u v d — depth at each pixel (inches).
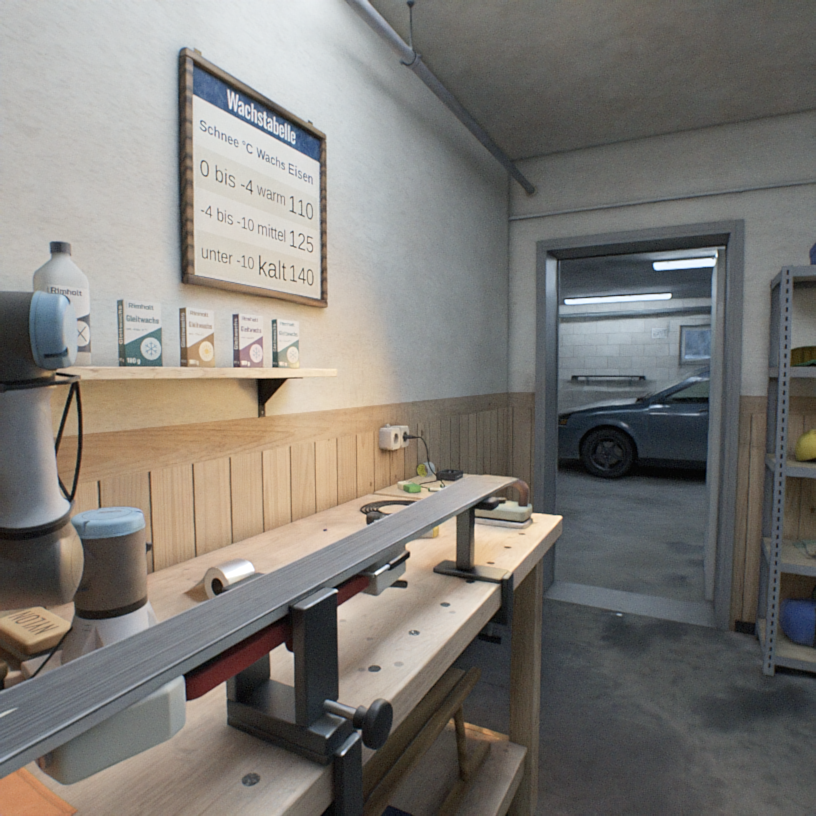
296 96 57.82
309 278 60.03
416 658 30.53
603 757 71.62
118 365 40.80
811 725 76.80
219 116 47.98
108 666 17.07
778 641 94.25
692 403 247.42
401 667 29.58
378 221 73.48
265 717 23.25
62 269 33.21
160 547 44.48
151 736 16.60
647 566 144.19
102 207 39.22
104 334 39.73
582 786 66.45
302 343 60.05
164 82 43.37
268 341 55.26
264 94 53.55
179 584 41.29
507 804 55.03
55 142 36.03
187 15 45.02
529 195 120.97
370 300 72.25
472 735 62.18
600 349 371.69
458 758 53.46
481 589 40.42
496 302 117.28
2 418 16.63
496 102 95.45
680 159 106.65
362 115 69.26
